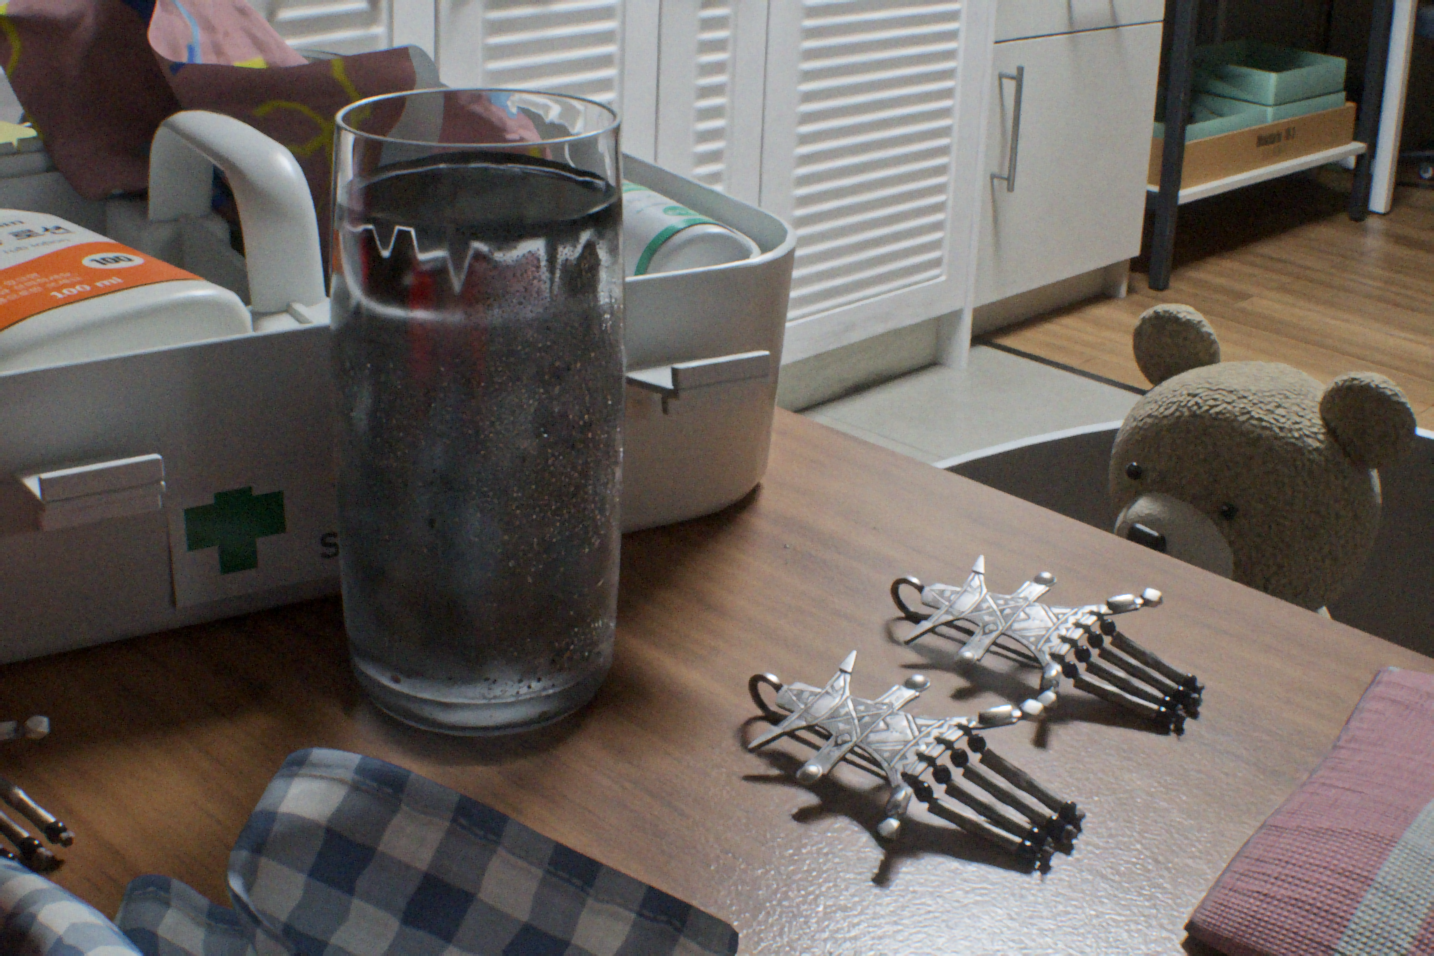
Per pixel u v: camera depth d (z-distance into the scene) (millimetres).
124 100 630
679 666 467
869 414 2768
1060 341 3131
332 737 427
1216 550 699
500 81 2102
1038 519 560
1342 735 434
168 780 406
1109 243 3258
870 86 2594
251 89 580
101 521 444
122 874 372
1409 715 441
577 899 318
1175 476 712
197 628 473
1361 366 3092
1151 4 3139
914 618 495
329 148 592
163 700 438
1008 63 2872
